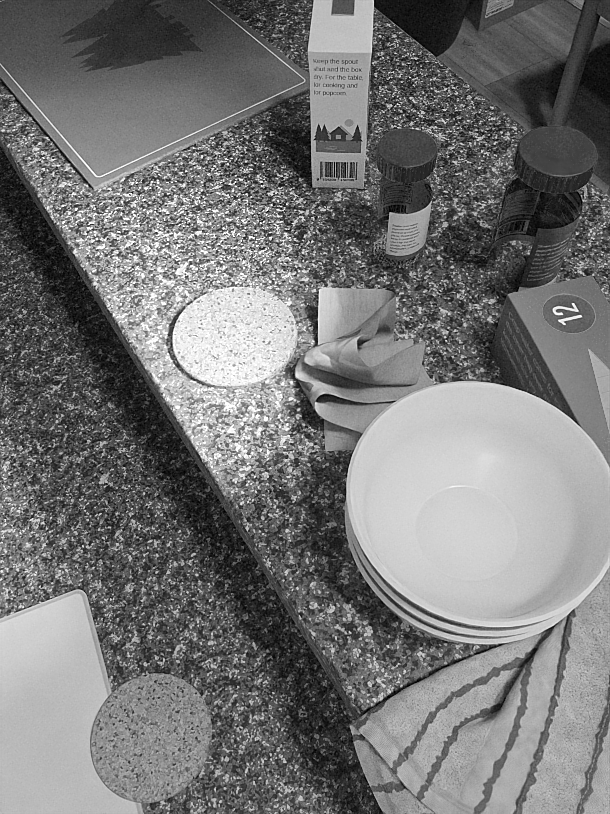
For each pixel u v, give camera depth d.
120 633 0.675
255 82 0.771
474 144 0.718
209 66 0.788
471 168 0.700
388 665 0.461
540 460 0.464
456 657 0.462
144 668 0.658
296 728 0.628
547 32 2.711
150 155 0.715
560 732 0.427
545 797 0.416
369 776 0.439
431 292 0.620
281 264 0.642
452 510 0.470
